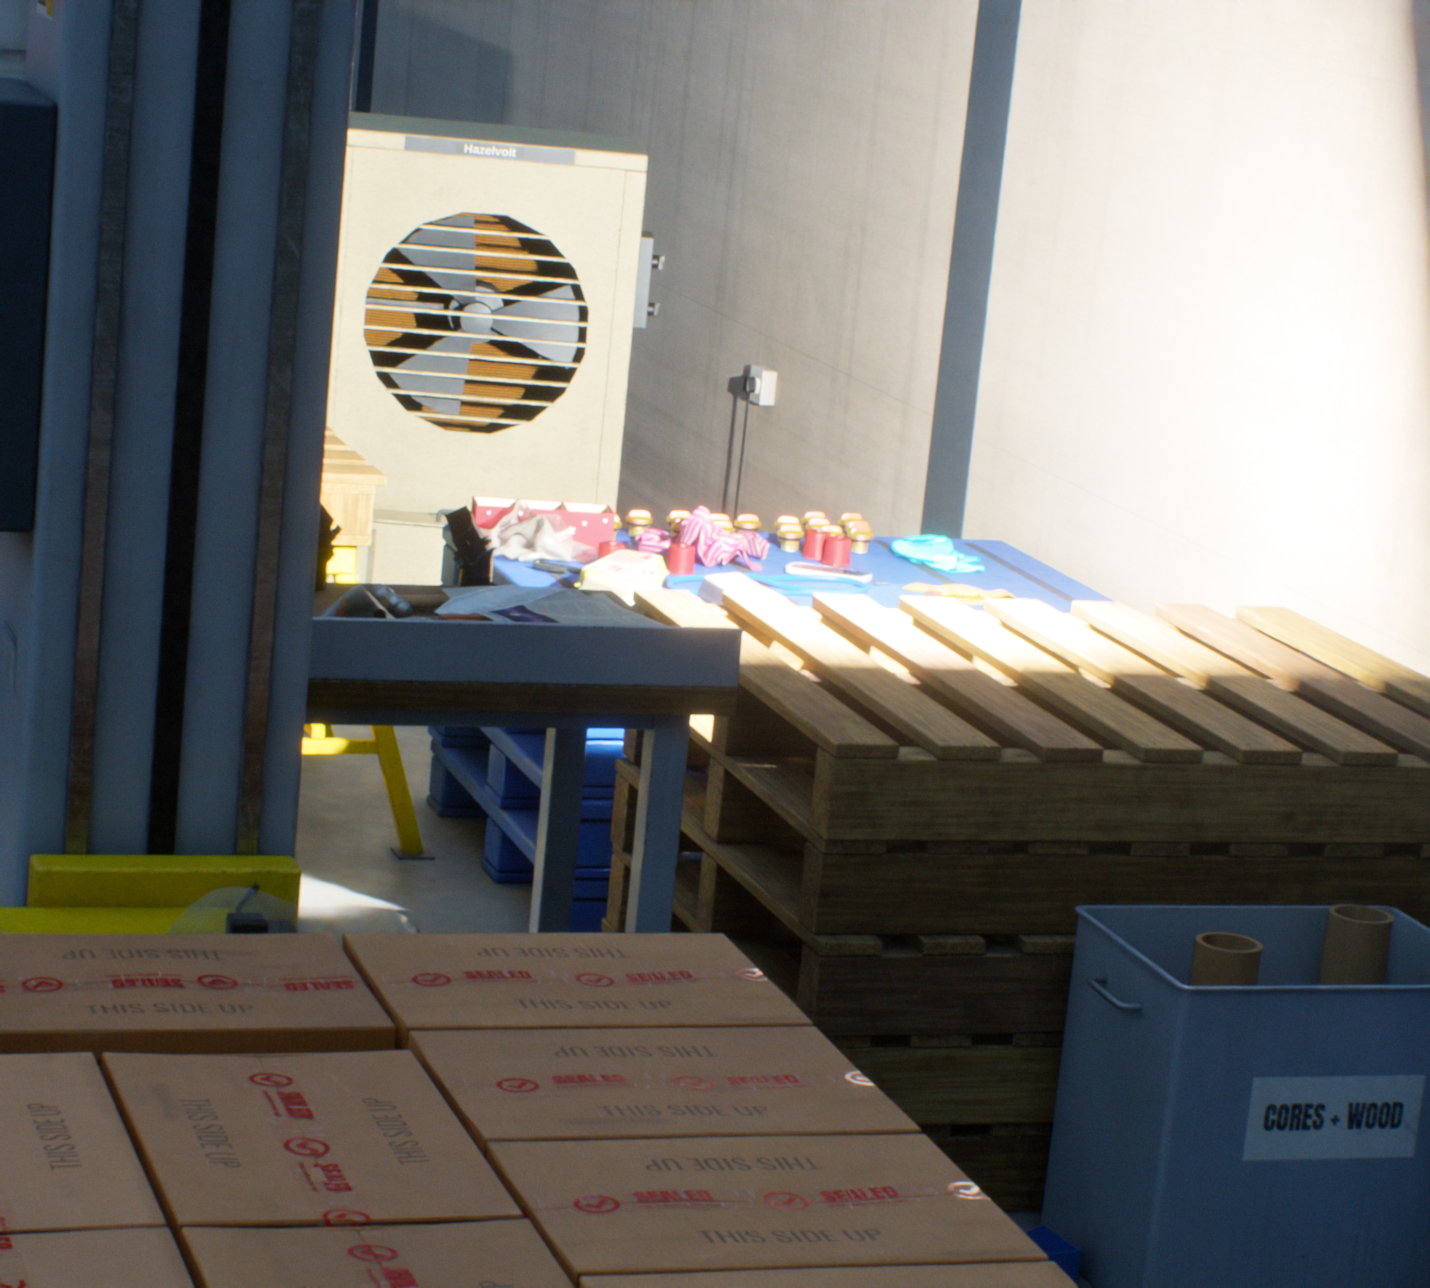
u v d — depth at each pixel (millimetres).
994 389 7796
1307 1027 4965
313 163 4040
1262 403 6613
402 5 13003
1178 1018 4912
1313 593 6412
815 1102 3328
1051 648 5973
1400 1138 5050
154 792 4147
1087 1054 5184
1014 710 5430
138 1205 2932
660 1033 3475
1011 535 7691
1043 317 7557
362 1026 3414
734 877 5530
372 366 8734
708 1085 3352
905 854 5222
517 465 8798
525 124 11408
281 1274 2821
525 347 9209
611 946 3731
